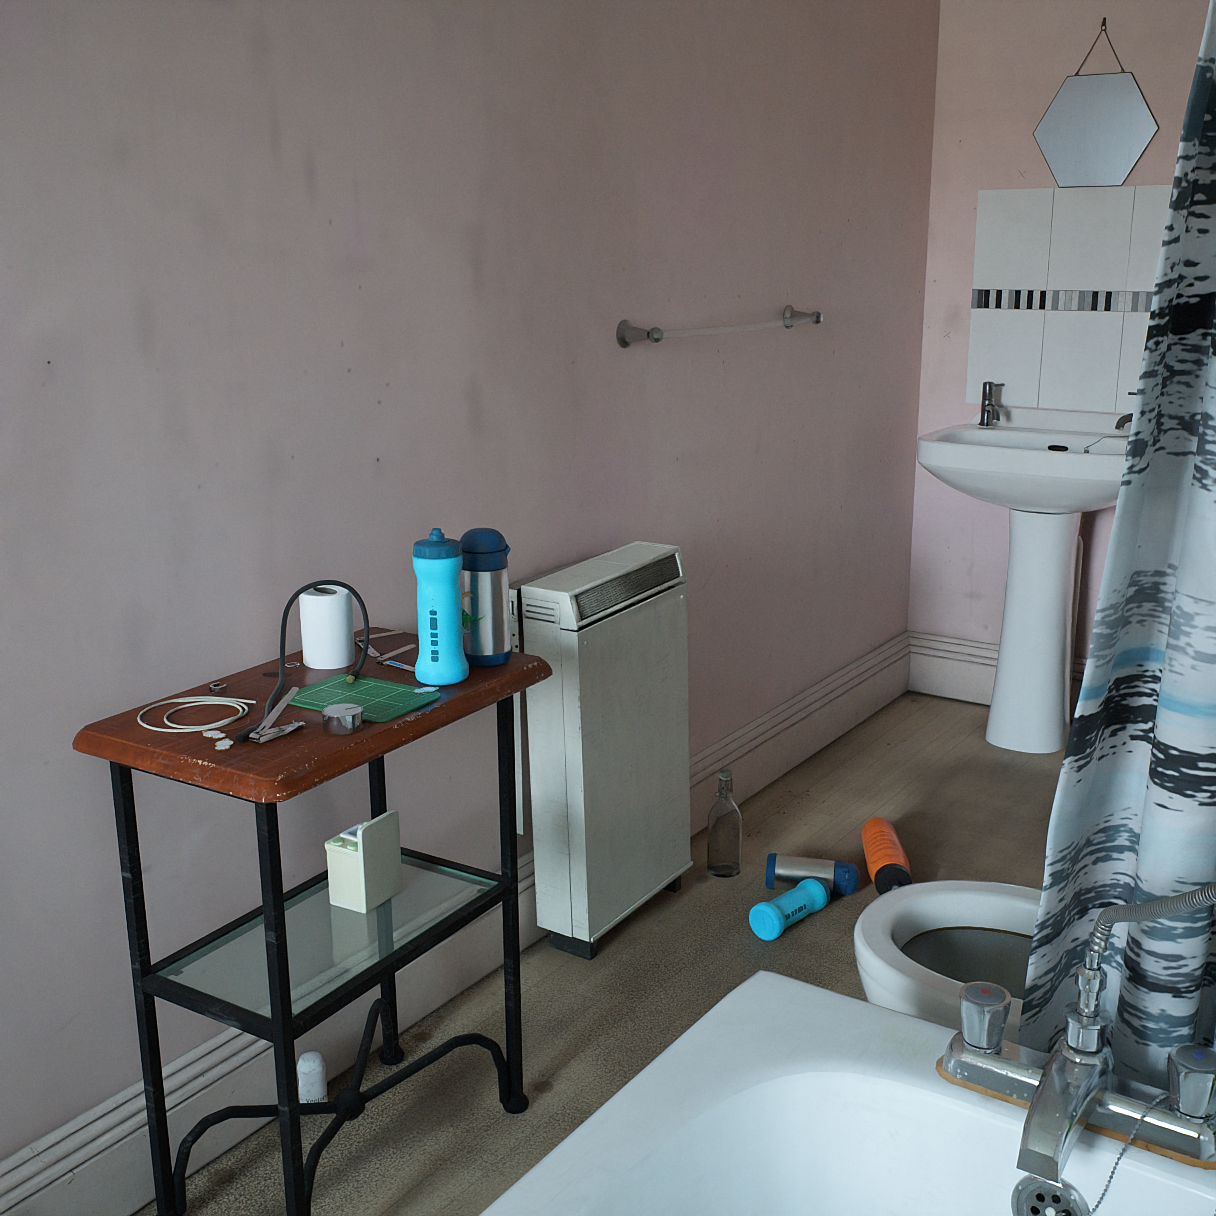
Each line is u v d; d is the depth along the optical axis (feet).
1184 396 4.070
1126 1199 3.820
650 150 8.654
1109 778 4.392
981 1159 4.048
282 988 5.404
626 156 8.449
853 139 10.989
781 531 10.924
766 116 9.794
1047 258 11.943
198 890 6.444
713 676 10.331
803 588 11.408
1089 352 11.916
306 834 6.984
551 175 7.866
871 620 12.709
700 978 8.317
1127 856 4.473
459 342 7.416
